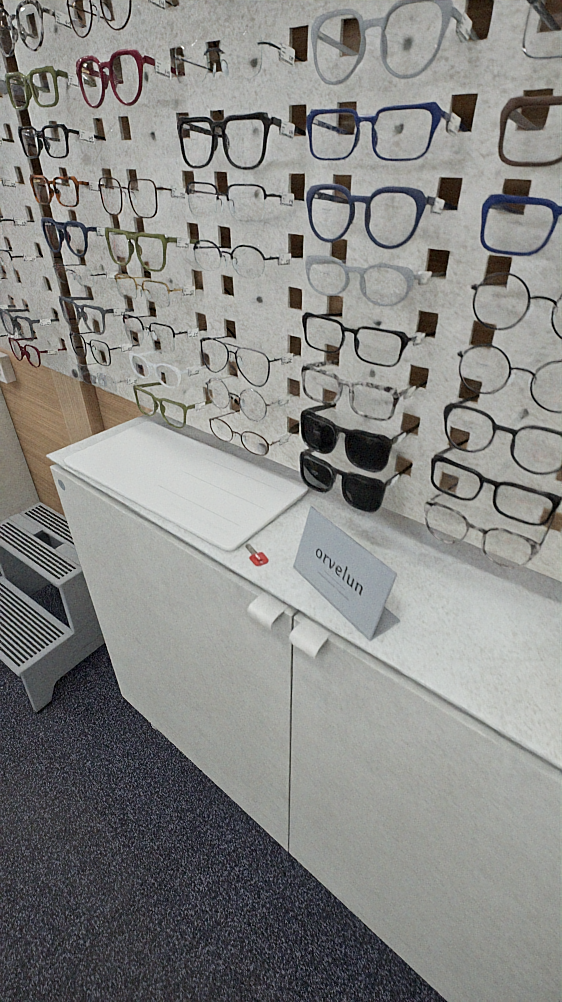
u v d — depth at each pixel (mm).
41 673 1472
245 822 1272
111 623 1150
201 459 908
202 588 772
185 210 689
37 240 947
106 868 1190
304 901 1137
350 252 562
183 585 811
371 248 544
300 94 519
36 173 1028
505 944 672
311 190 496
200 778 1361
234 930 1095
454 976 821
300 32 603
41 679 1480
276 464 913
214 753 1097
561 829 502
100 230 775
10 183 881
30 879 1172
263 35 516
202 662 906
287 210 589
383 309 567
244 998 1007
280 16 497
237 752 1001
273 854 1213
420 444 616
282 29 501
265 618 644
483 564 690
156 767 1386
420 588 653
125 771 1377
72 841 1237
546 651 570
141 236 680
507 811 544
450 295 513
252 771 995
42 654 1458
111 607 1098
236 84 559
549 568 580
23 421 1747
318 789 832
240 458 911
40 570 1462
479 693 526
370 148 499
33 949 1069
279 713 797
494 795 545
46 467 1805
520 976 685
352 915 1116
